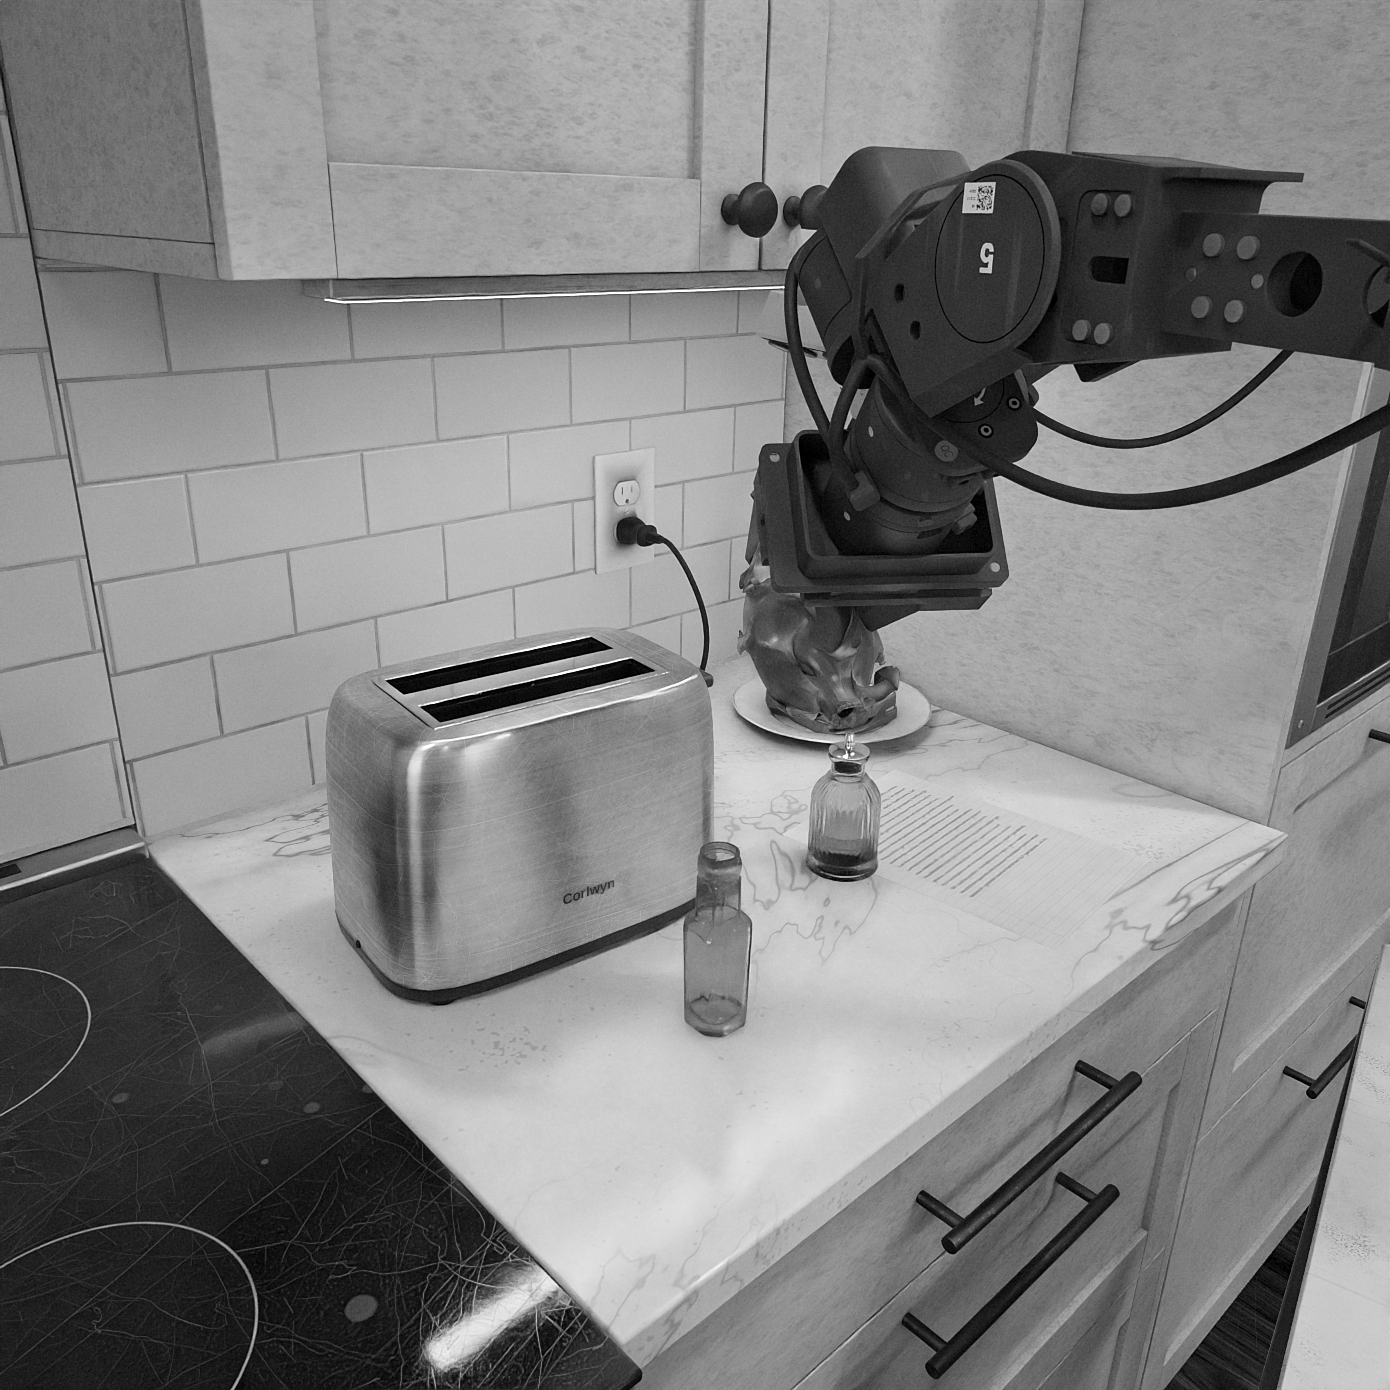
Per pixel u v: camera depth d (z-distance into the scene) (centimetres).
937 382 38.8
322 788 108.3
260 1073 71.7
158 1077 71.2
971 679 125.7
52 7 67.9
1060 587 115.2
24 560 86.2
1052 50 98.5
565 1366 54.0
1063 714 118.4
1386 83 85.6
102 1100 69.3
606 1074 73.3
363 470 102.3
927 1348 90.3
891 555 50.1
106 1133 66.8
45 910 87.6
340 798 79.6
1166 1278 128.6
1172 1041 106.6
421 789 73.0
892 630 132.1
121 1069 71.8
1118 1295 118.1
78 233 73.9
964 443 40.4
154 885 91.2
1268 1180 151.5
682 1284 59.1
